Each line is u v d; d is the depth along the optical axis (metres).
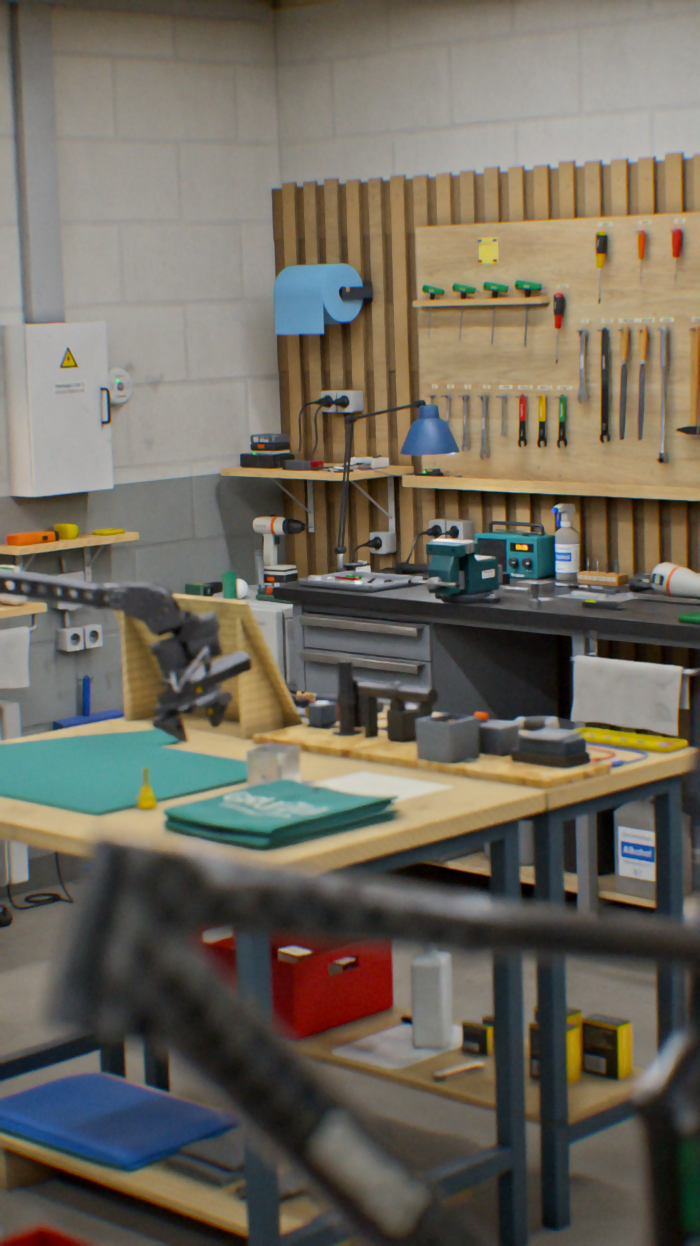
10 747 4.930
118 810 4.316
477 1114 5.193
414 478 7.281
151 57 7.370
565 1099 4.526
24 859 6.949
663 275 6.656
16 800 4.440
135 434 7.434
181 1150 4.623
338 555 7.154
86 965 1.291
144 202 7.391
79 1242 2.414
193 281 7.558
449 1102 5.275
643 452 6.780
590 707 6.146
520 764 4.531
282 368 7.832
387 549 7.522
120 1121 4.816
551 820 4.434
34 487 7.018
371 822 4.139
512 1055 4.404
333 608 6.909
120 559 7.428
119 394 7.323
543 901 4.463
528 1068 4.814
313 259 7.652
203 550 7.672
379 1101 5.296
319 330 7.384
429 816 4.197
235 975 5.138
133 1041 1.290
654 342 6.706
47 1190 4.829
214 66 7.554
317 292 7.369
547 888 4.452
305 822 4.040
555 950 1.568
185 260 7.528
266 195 7.755
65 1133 4.748
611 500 6.948
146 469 7.477
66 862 7.362
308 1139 1.401
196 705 4.079
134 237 7.373
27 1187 4.849
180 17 7.439
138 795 4.327
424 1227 1.476
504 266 7.053
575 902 6.935
